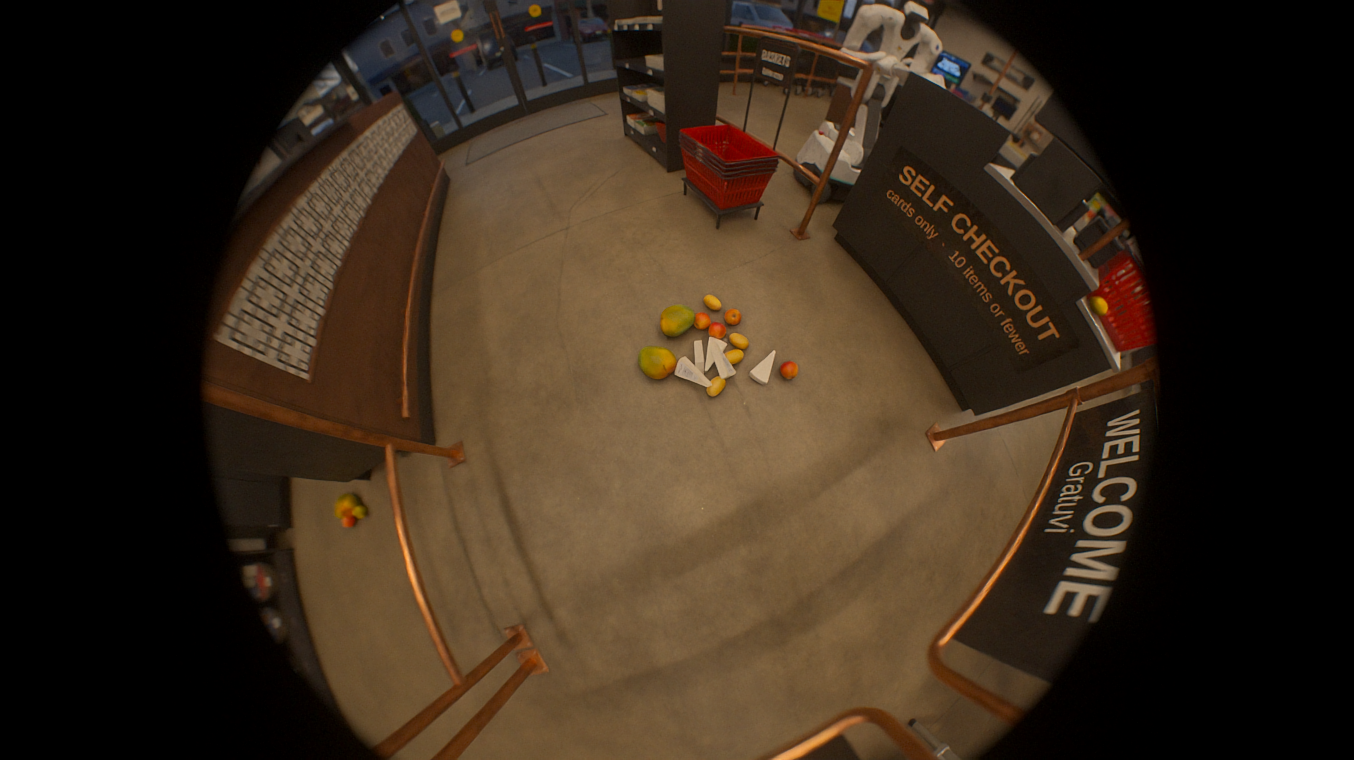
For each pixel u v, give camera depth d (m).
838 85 1.678
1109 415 0.212
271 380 0.292
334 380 0.519
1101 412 0.240
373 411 0.663
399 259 0.994
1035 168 0.319
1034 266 0.473
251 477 0.514
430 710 0.256
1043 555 0.189
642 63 1.125
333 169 0.490
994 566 0.254
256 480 0.543
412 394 0.907
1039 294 0.491
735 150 1.233
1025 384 0.640
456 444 0.964
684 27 0.736
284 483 0.759
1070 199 0.265
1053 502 0.241
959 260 0.752
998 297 0.654
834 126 1.240
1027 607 0.151
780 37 0.647
